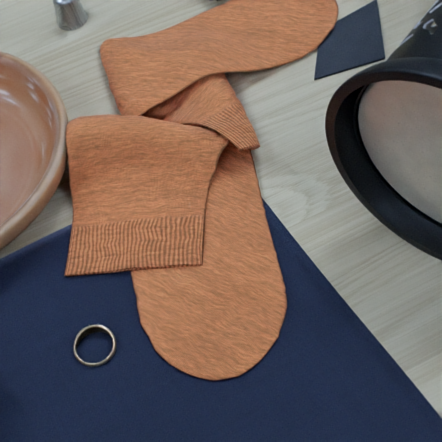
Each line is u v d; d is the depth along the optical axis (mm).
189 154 510
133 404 446
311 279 472
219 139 512
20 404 454
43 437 442
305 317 460
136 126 515
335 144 455
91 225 509
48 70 591
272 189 511
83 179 517
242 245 487
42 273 497
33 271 499
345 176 468
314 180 511
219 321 463
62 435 441
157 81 548
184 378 450
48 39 608
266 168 520
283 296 467
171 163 513
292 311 463
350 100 448
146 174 516
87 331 469
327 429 425
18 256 506
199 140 511
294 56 564
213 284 476
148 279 484
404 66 395
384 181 474
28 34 613
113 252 495
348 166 471
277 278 473
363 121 451
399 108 430
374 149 461
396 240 481
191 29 588
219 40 569
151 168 515
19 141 547
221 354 452
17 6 631
